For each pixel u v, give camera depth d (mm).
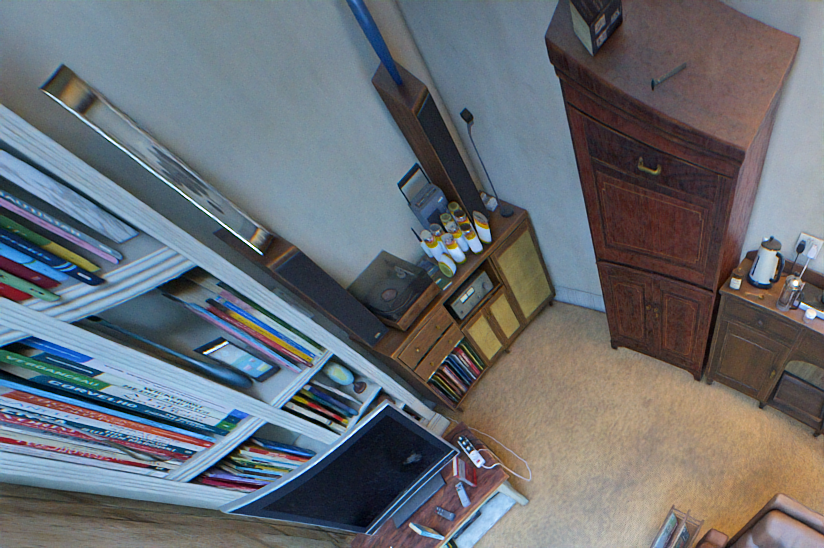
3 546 832
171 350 1033
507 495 1766
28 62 950
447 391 1874
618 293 1629
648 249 1239
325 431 1304
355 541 1508
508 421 2119
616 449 2069
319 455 951
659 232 1127
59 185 886
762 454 2062
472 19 1168
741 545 1205
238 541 1123
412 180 1370
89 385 946
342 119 1212
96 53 983
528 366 2207
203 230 1079
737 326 1494
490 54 1194
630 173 962
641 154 905
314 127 1174
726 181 865
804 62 865
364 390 1434
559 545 1958
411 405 1723
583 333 2260
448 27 1224
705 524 1978
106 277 907
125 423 987
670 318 1681
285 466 1242
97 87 985
